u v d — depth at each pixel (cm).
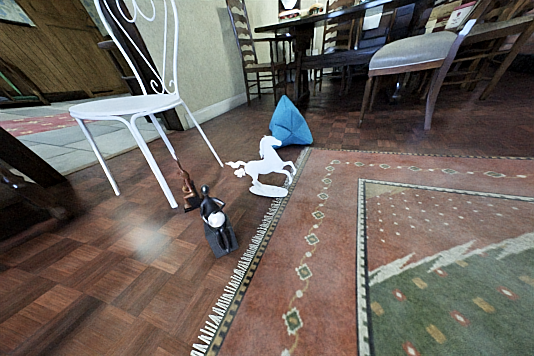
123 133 195.1
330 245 64.3
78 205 99.5
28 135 200.2
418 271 55.7
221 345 46.0
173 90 173.6
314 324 47.2
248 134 164.8
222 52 221.8
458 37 107.6
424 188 84.1
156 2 155.4
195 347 46.8
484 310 48.7
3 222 94.3
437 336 45.0
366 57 191.6
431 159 102.2
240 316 50.0
